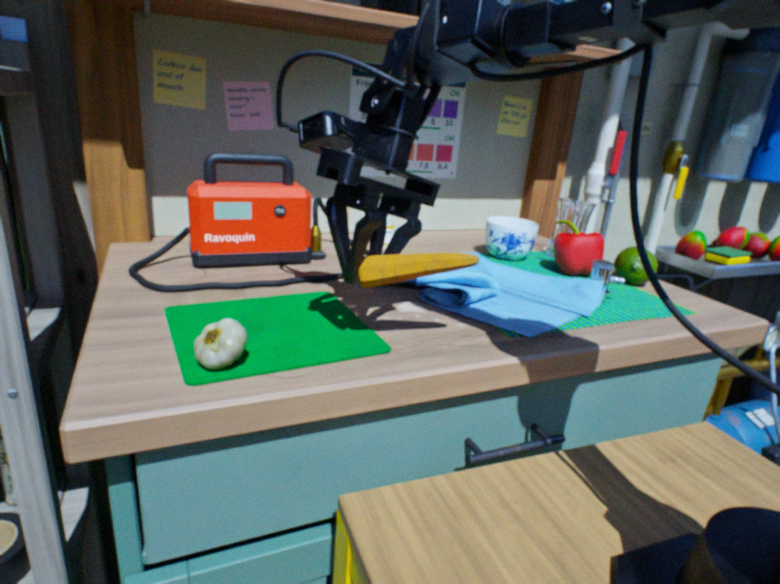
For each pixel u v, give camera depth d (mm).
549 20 350
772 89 1248
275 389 434
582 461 541
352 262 468
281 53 837
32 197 735
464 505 466
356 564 426
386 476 535
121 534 457
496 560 410
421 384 486
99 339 494
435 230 1075
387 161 464
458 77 441
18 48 673
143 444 394
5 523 734
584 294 690
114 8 703
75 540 779
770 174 1280
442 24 384
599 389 630
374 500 463
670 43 1140
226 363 440
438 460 558
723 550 332
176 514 449
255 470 466
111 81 731
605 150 1053
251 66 826
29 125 705
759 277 1640
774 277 1673
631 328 634
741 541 341
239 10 669
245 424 424
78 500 854
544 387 587
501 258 884
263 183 754
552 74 394
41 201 741
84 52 707
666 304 378
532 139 1090
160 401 404
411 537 426
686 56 1171
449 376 497
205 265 714
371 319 595
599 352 576
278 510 493
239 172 875
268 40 823
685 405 721
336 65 879
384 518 443
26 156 716
